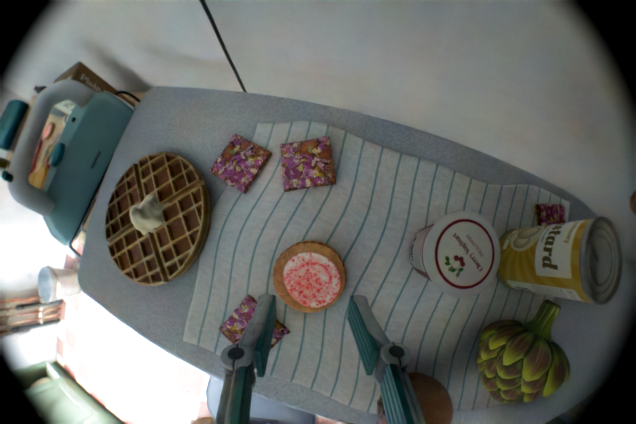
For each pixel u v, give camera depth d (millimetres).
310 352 206
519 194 215
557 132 214
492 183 222
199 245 220
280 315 215
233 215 236
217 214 237
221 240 232
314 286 203
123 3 190
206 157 252
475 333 195
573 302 185
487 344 159
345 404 192
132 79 412
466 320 199
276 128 250
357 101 343
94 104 228
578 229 112
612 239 100
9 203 722
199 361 211
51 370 936
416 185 227
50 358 1009
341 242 223
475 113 267
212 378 771
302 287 204
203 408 973
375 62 250
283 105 256
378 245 220
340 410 192
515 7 111
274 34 243
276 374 203
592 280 98
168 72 370
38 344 920
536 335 134
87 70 292
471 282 146
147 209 216
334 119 248
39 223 961
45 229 1014
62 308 1138
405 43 205
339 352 204
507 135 276
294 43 253
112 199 240
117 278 235
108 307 229
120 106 261
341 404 194
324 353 205
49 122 505
